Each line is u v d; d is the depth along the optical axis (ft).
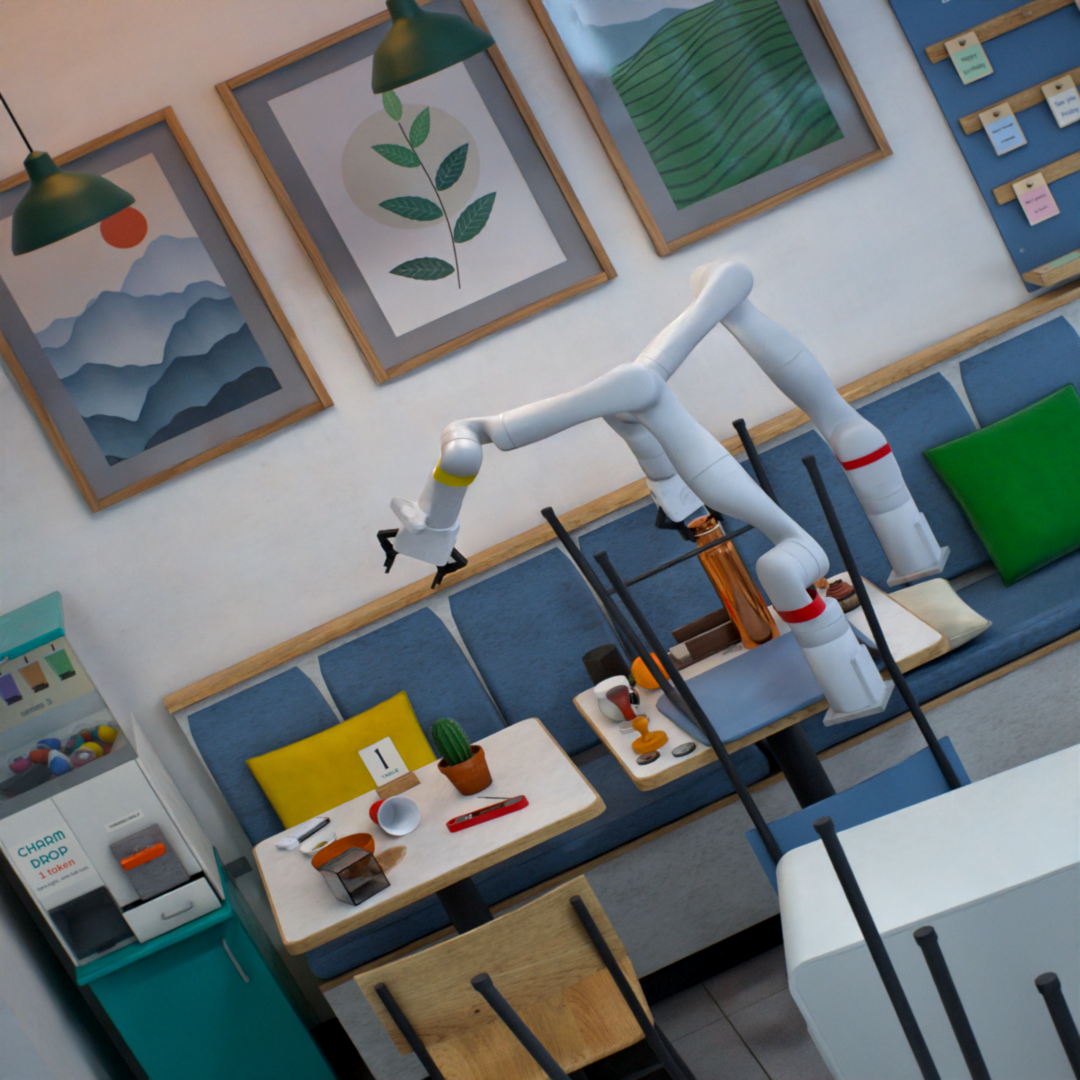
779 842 15.641
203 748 18.587
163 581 18.504
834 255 18.822
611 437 18.833
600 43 18.161
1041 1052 11.730
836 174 18.595
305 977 19.328
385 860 16.082
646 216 18.427
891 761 18.033
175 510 18.409
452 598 18.677
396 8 15.258
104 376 18.077
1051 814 11.955
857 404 18.881
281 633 18.732
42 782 17.757
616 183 18.439
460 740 16.485
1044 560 18.663
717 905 18.044
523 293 18.446
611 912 17.921
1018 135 18.737
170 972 17.808
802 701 15.632
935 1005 11.668
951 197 18.877
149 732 18.723
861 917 10.408
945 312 19.057
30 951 18.081
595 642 18.861
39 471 18.185
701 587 18.911
